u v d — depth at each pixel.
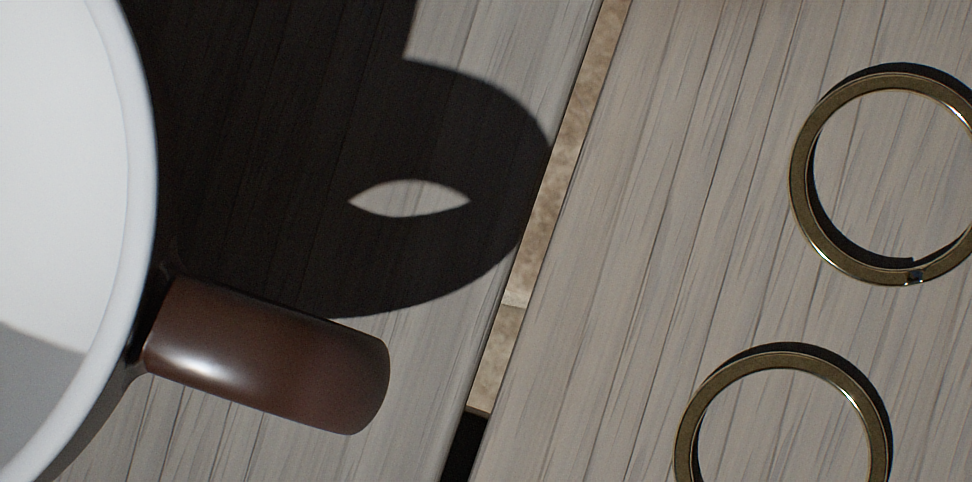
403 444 0.419
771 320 0.420
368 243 0.420
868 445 0.417
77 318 0.398
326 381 0.361
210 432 0.419
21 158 0.408
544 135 0.421
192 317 0.358
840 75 0.421
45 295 0.404
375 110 0.421
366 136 0.420
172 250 0.371
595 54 1.164
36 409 0.393
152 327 0.359
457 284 0.420
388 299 0.420
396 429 0.419
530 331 0.420
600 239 0.420
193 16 0.421
